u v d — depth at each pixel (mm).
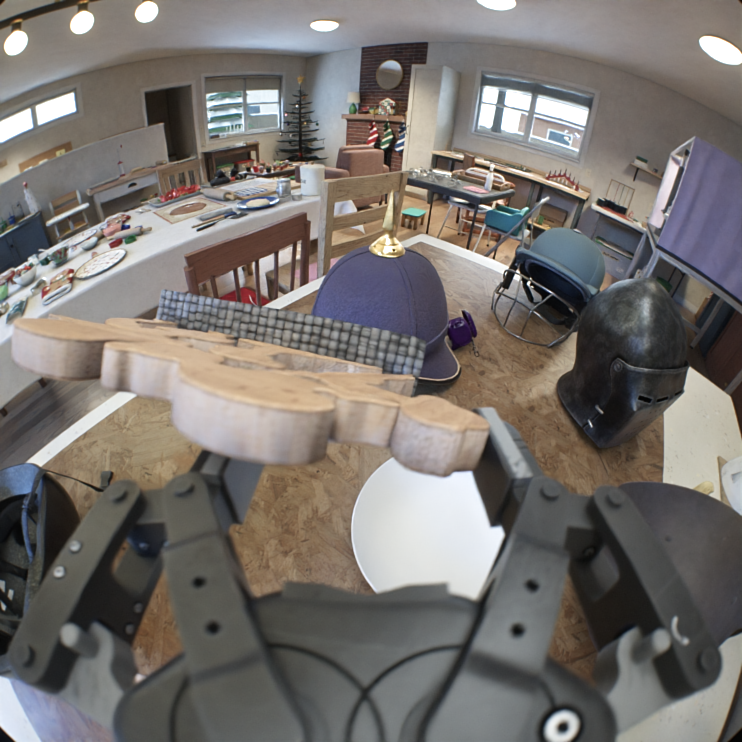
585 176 2982
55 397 1268
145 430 437
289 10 1900
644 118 2008
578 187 2835
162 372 82
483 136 3552
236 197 1291
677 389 362
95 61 1638
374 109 4196
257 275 787
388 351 188
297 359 169
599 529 56
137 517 57
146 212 1314
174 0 1087
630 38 1058
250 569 313
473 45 2720
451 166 4085
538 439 478
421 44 3083
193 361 84
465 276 883
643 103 1896
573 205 3312
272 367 111
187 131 3959
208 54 3015
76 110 2121
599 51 1619
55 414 1187
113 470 374
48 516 194
